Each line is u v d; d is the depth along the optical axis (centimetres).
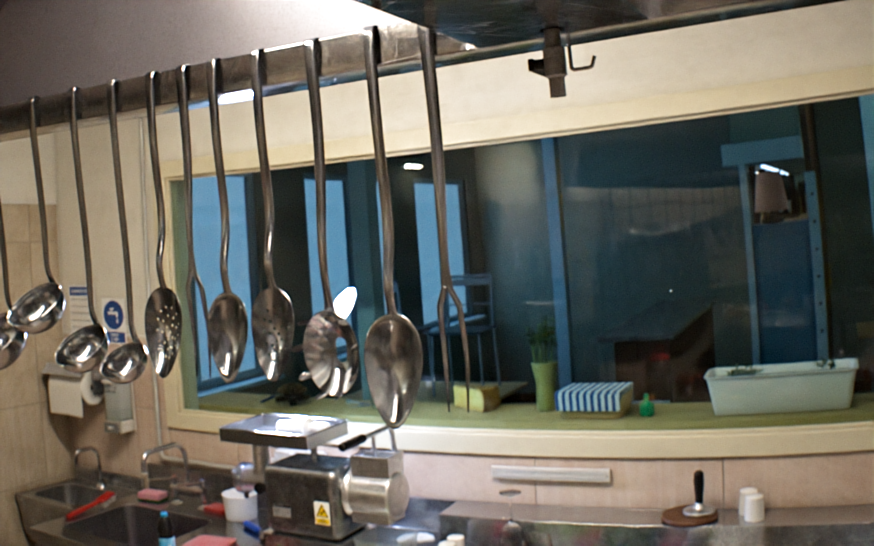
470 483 281.9
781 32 247.3
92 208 386.2
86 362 106.4
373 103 91.1
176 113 364.9
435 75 88.1
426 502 286.7
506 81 291.6
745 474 237.1
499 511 265.4
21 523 345.8
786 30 246.6
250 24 108.4
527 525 253.3
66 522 301.1
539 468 268.9
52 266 390.1
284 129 335.7
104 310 375.6
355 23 100.5
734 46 254.4
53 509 331.1
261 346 96.1
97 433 372.7
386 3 66.8
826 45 240.0
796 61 244.3
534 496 270.0
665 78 264.5
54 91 126.4
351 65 93.6
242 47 108.6
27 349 369.2
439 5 68.5
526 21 75.7
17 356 117.7
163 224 105.7
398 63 91.0
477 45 84.5
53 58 127.2
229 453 333.9
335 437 270.4
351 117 321.0
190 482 328.3
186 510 319.7
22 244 376.9
